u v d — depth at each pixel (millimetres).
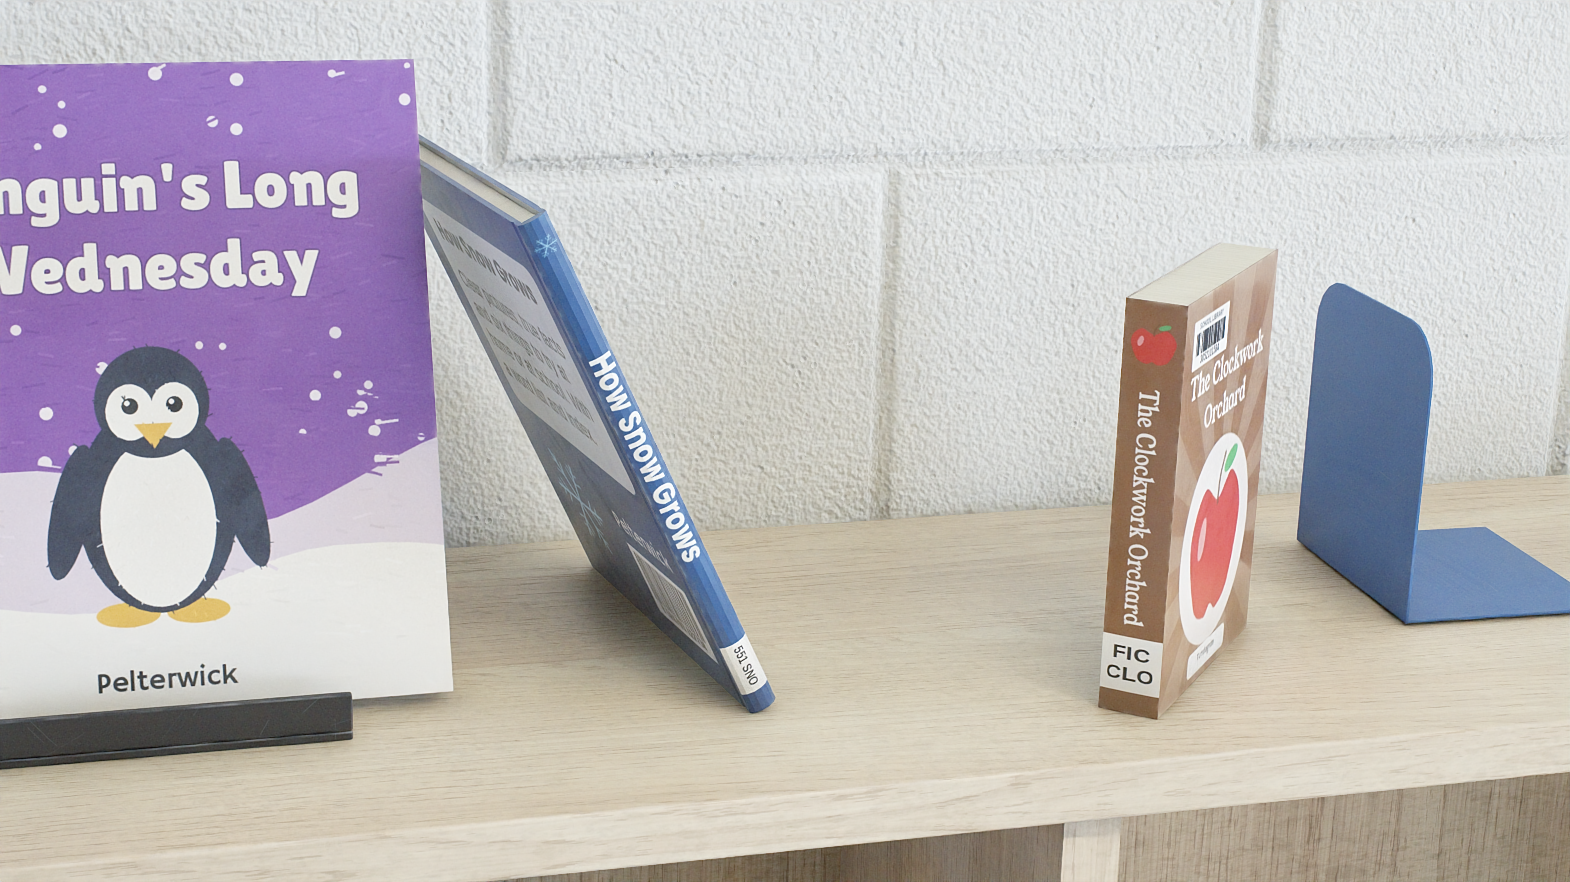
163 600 1028
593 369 986
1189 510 1061
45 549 1017
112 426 1027
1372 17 1327
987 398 1330
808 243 1278
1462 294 1390
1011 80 1282
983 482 1343
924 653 1132
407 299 1061
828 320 1293
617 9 1217
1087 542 1283
